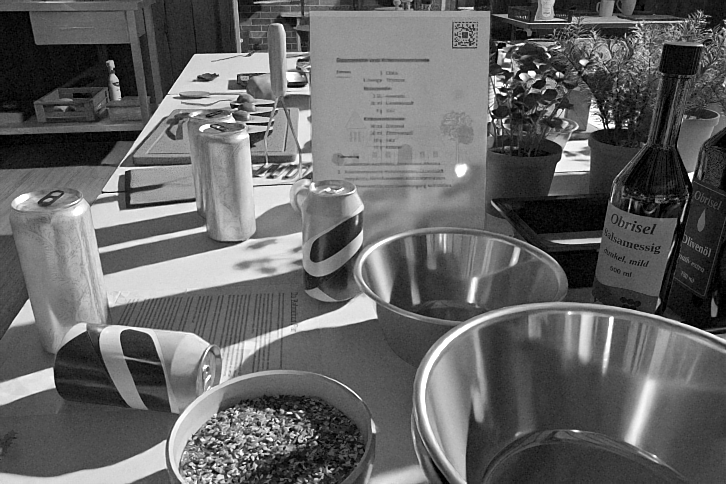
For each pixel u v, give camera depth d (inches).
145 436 19.36
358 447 17.01
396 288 25.71
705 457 16.26
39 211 20.65
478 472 16.85
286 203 37.73
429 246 26.34
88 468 18.14
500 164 34.10
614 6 161.42
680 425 16.89
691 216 24.54
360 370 22.50
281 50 39.28
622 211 22.59
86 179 130.48
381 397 21.12
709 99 41.54
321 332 24.77
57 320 22.24
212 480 15.91
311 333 24.68
